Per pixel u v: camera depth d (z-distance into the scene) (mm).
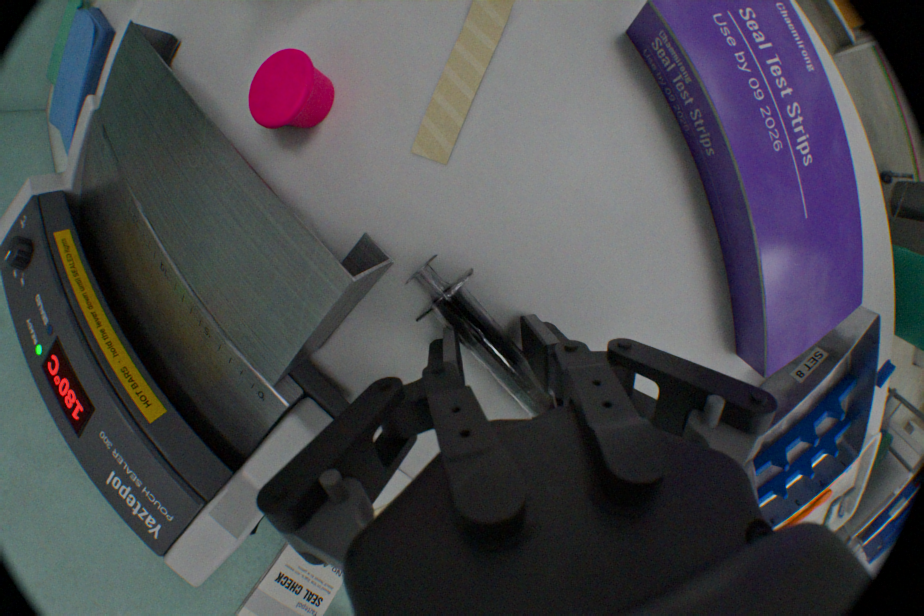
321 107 118
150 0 100
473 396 71
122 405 114
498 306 144
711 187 94
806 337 80
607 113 102
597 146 108
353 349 173
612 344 90
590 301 133
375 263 145
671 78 78
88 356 106
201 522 116
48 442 121
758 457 135
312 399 153
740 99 60
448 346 116
